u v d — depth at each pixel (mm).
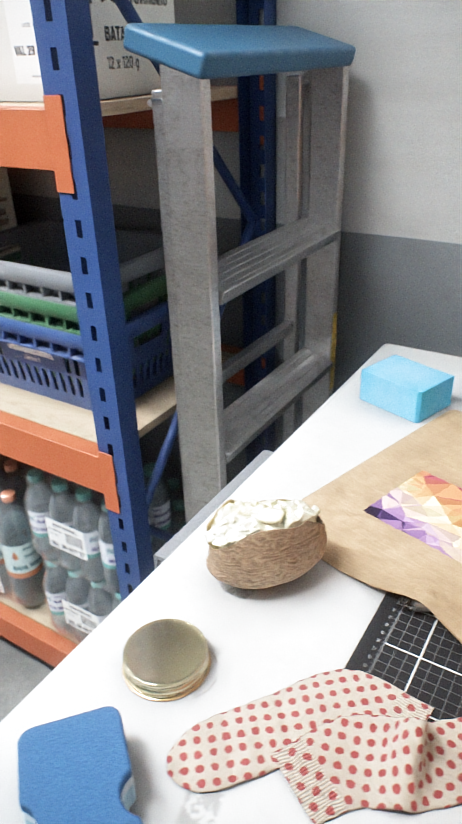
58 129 813
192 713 504
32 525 1340
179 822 433
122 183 1433
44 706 514
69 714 507
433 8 982
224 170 1116
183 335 901
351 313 1274
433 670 529
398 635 561
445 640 555
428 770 454
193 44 723
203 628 578
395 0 1004
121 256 1328
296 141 1088
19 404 1241
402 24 1013
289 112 1073
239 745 476
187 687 517
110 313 923
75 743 446
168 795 449
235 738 481
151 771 465
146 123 1287
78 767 431
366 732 480
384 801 436
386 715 484
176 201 811
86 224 860
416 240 1145
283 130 1188
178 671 520
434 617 578
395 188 1126
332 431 867
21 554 1473
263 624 580
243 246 989
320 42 959
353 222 1192
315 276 1202
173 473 1763
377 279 1215
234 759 467
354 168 1149
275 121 1181
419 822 429
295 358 1236
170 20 1002
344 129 1070
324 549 620
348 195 1175
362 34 1049
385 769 451
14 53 903
